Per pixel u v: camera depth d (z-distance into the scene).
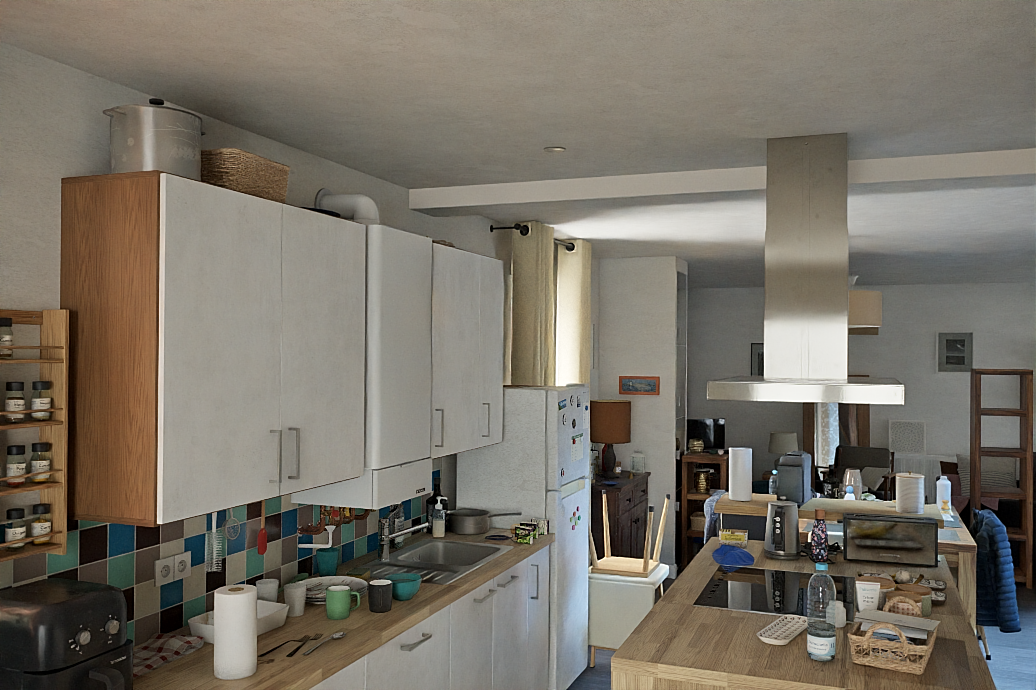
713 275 8.815
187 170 2.450
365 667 2.749
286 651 2.619
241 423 2.574
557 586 4.403
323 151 3.449
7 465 2.212
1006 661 5.192
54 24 2.118
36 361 2.236
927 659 2.532
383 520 3.731
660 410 7.103
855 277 8.408
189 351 2.374
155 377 2.287
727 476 7.191
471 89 2.619
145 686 2.339
